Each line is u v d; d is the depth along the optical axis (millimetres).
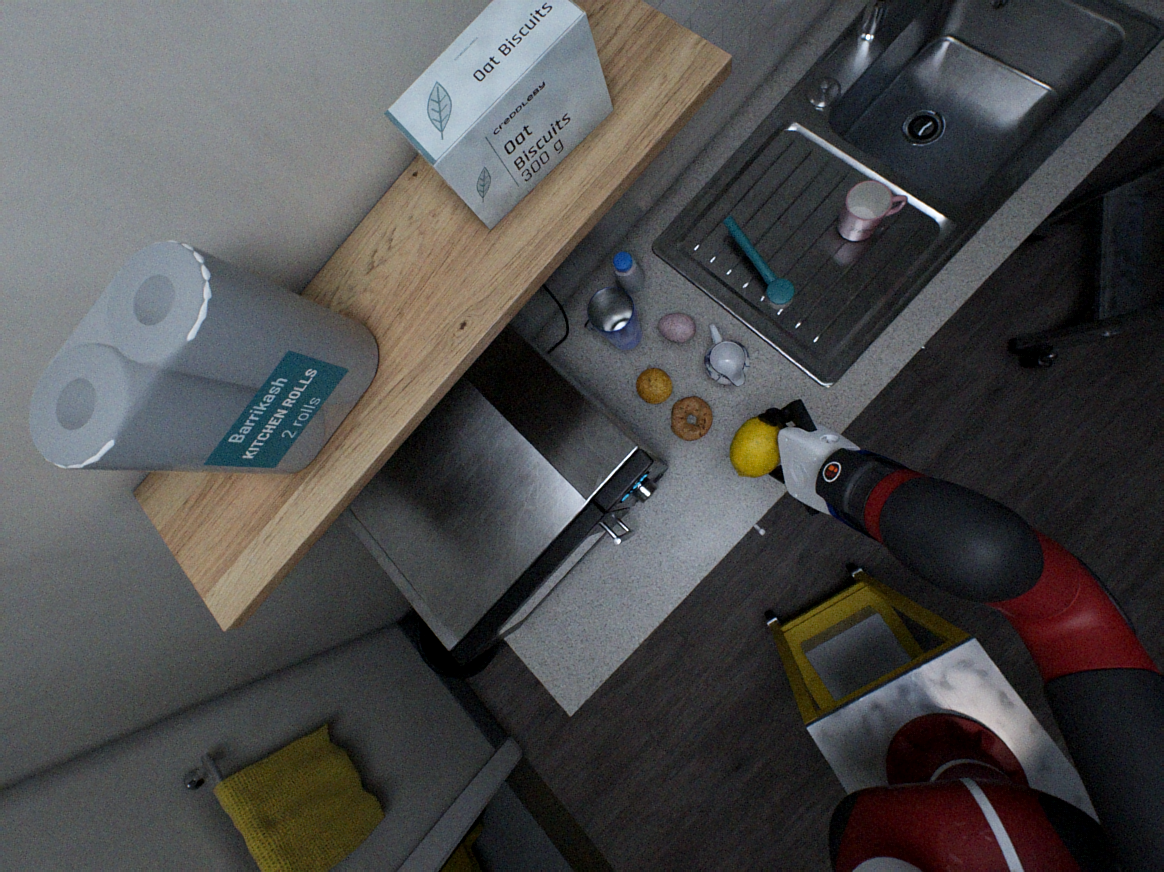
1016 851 600
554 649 1112
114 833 998
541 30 480
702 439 1098
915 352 1022
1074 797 888
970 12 1175
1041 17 1091
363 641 1853
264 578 621
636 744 1894
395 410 609
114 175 448
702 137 1144
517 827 1954
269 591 637
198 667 1147
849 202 1058
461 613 885
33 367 505
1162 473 1636
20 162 403
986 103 1204
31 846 912
